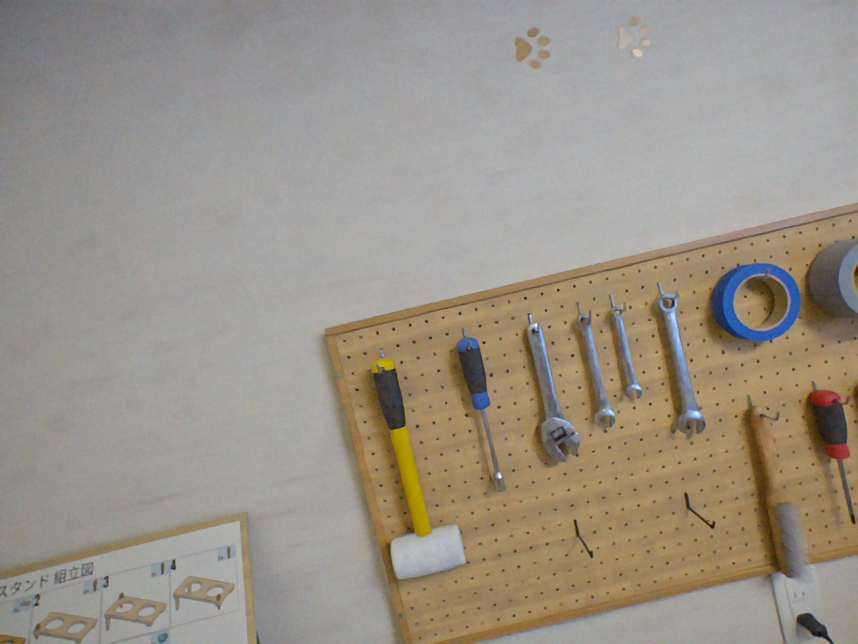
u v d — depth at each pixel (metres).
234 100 0.674
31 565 0.683
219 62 0.671
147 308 0.687
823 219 0.675
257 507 0.705
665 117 0.686
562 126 0.684
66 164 0.674
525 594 0.695
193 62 0.670
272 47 0.671
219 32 0.669
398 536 0.687
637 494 0.690
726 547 0.697
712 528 0.631
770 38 0.682
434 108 0.679
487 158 0.684
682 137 0.688
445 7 0.672
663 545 0.695
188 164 0.677
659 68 0.682
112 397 0.692
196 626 0.640
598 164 0.687
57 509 0.699
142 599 0.656
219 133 0.676
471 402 0.679
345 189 0.683
